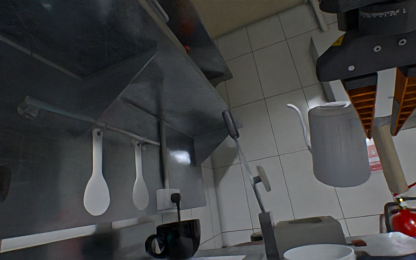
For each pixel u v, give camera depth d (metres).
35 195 0.430
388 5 0.186
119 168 0.665
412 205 1.042
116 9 0.426
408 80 0.249
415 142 1.103
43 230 0.428
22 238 0.393
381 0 0.179
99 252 0.516
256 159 1.378
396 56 0.222
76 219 0.497
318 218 0.488
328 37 1.274
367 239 0.478
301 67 1.430
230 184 1.396
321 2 0.208
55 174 0.478
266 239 0.464
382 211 1.078
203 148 1.237
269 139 1.382
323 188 1.200
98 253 0.513
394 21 0.192
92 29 0.463
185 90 0.764
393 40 0.213
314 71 1.392
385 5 0.188
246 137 1.441
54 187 0.469
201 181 1.234
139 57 0.551
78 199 0.514
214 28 1.658
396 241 0.429
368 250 0.402
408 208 1.044
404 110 0.274
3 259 0.350
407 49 0.216
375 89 0.255
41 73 0.505
